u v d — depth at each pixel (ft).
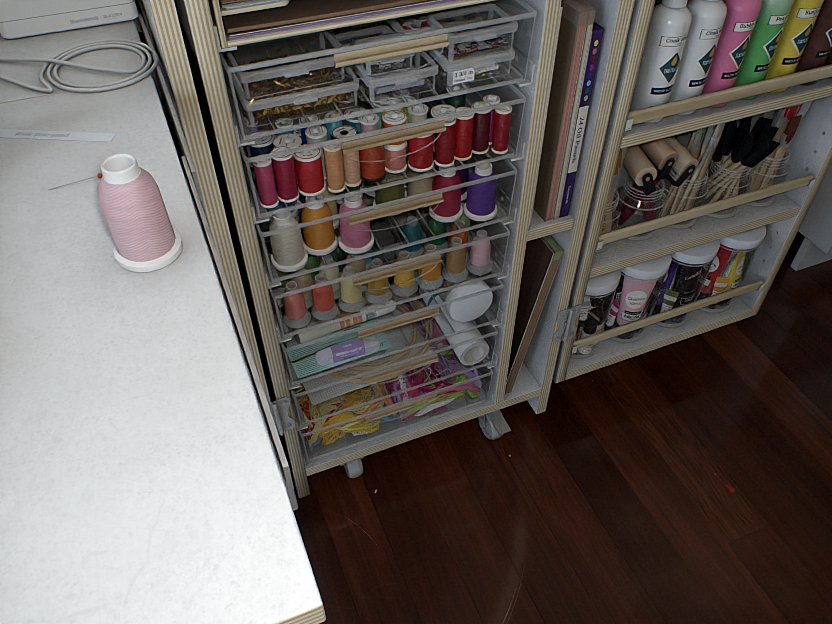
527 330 3.638
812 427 4.260
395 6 2.190
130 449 1.222
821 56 3.108
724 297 4.123
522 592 3.565
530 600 3.537
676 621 3.468
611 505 3.900
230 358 1.364
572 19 2.522
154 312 1.449
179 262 1.554
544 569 3.648
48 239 1.607
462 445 4.167
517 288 3.316
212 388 1.314
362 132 2.646
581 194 3.048
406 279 3.080
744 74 3.041
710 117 3.043
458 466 4.069
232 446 1.226
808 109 3.584
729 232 3.689
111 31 2.338
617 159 3.242
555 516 3.853
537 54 2.497
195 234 1.620
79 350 1.377
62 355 1.368
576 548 3.727
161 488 1.170
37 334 1.406
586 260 3.371
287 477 1.224
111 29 2.349
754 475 4.032
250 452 1.218
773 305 4.973
